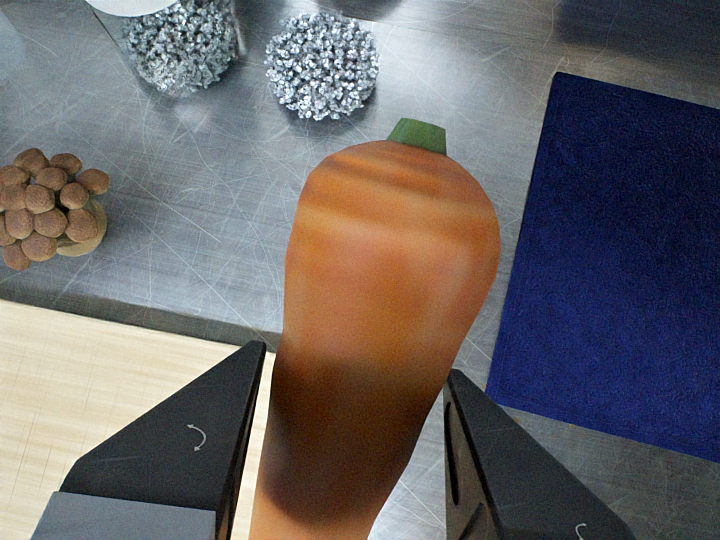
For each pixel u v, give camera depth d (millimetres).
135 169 426
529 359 380
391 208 102
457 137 424
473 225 108
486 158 420
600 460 368
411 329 110
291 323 120
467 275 109
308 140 427
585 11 386
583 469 367
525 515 99
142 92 441
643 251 395
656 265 393
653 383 374
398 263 103
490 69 437
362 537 135
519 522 97
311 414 118
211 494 91
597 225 401
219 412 111
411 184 104
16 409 362
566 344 382
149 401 361
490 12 409
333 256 107
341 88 405
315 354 116
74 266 409
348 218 104
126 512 76
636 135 416
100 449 96
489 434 120
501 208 410
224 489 92
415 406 122
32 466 353
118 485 89
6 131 437
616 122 419
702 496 361
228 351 367
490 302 394
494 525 97
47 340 372
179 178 423
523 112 427
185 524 76
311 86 429
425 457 372
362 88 404
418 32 446
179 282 404
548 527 97
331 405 116
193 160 426
